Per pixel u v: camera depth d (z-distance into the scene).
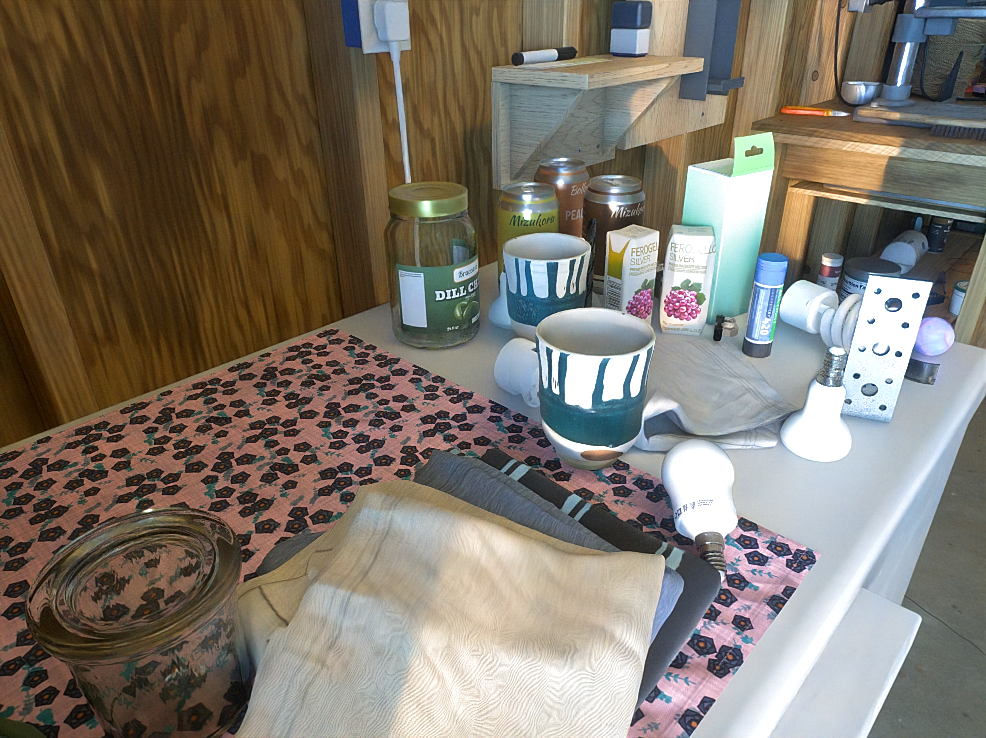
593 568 0.351
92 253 0.757
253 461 0.511
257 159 0.862
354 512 0.415
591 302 0.673
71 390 0.701
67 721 0.329
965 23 1.805
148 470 0.503
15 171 0.609
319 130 0.912
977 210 1.506
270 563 0.396
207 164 0.818
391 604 0.338
